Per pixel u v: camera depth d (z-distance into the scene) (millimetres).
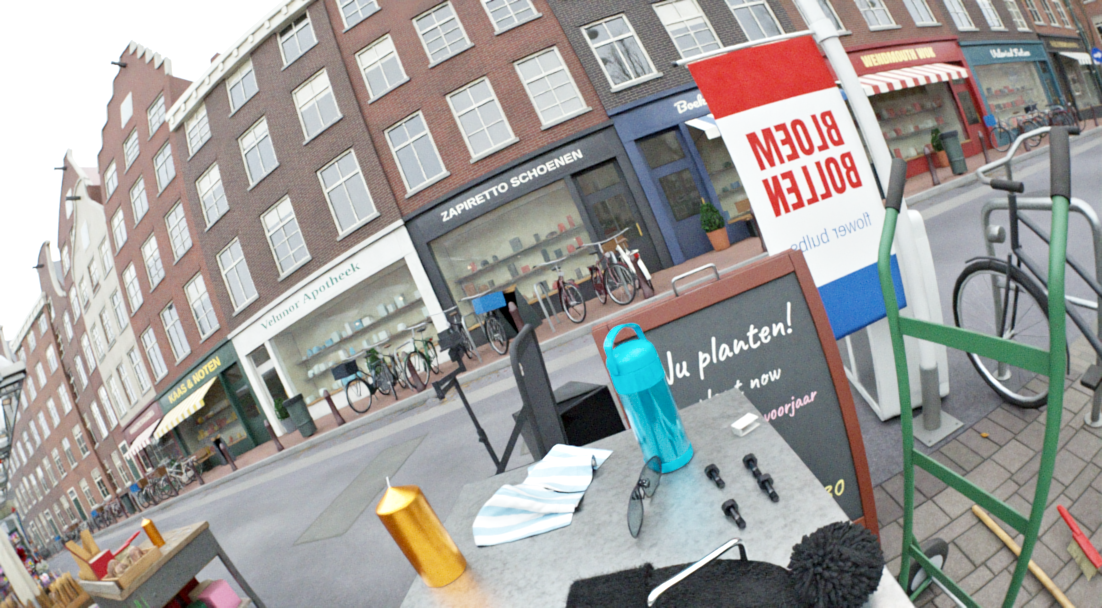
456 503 747
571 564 465
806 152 1167
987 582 648
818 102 1116
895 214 546
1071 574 420
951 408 1357
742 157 1198
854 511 987
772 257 1051
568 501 581
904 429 632
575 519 556
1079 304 700
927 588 783
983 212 1108
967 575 719
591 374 4408
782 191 1210
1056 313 244
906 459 645
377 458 4691
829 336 986
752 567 319
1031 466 815
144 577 947
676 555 408
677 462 563
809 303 993
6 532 2529
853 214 1199
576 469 662
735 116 1165
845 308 1280
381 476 3975
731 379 1044
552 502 585
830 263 1249
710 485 498
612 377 564
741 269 1069
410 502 495
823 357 998
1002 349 357
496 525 605
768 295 1020
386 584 2043
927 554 742
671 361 1068
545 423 1542
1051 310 251
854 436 979
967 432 1182
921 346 1270
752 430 570
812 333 1002
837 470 996
